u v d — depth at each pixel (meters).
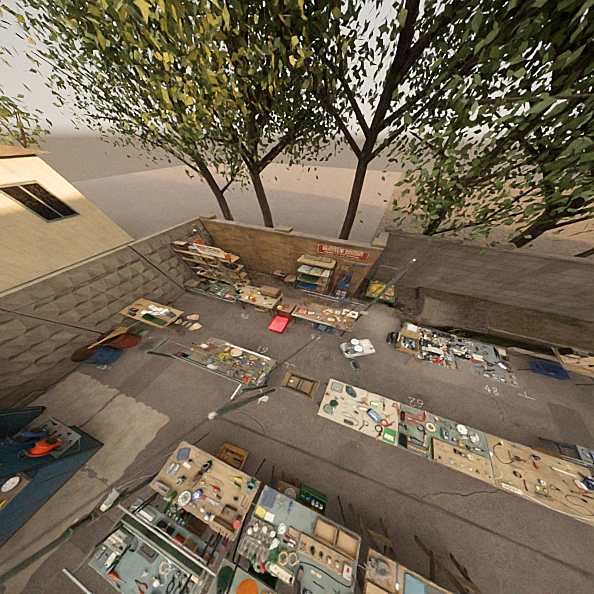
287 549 1.585
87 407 2.924
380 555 1.518
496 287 4.214
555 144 1.833
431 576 1.746
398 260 4.459
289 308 3.839
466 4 2.476
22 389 2.823
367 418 2.316
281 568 1.498
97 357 3.167
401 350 3.639
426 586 1.412
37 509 2.127
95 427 2.734
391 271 4.882
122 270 3.336
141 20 2.573
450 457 2.021
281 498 1.802
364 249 3.453
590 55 2.106
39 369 2.884
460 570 1.799
